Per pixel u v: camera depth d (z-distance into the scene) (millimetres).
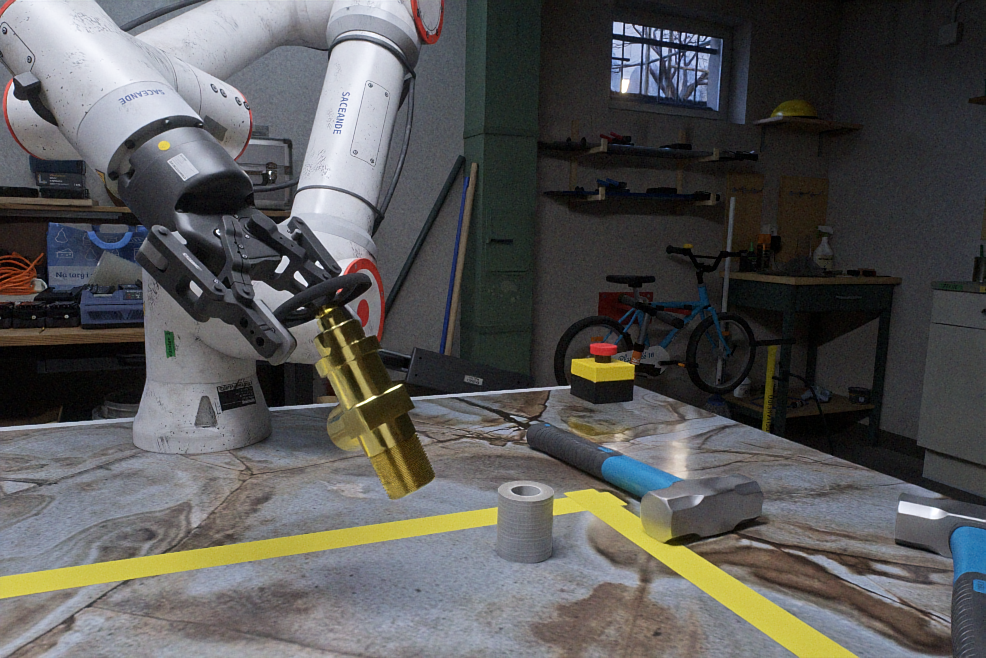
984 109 3087
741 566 528
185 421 753
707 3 3397
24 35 474
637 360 2675
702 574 514
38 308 1897
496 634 431
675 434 874
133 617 440
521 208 2917
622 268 3415
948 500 572
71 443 780
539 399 1038
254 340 430
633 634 435
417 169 2955
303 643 417
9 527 564
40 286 2251
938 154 3281
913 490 698
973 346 2880
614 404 1019
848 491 691
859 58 3645
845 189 3748
